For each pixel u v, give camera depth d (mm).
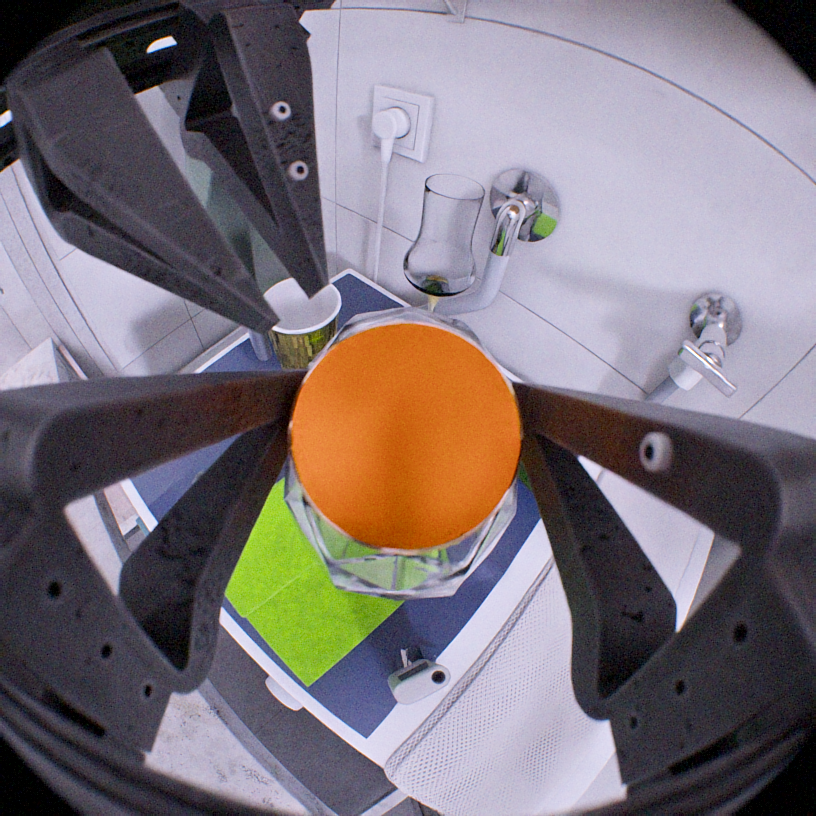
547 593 316
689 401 356
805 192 151
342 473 78
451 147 359
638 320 349
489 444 80
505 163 335
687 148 209
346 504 77
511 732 244
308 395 80
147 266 71
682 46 147
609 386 427
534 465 82
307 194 78
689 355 244
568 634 293
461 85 298
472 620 302
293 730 815
